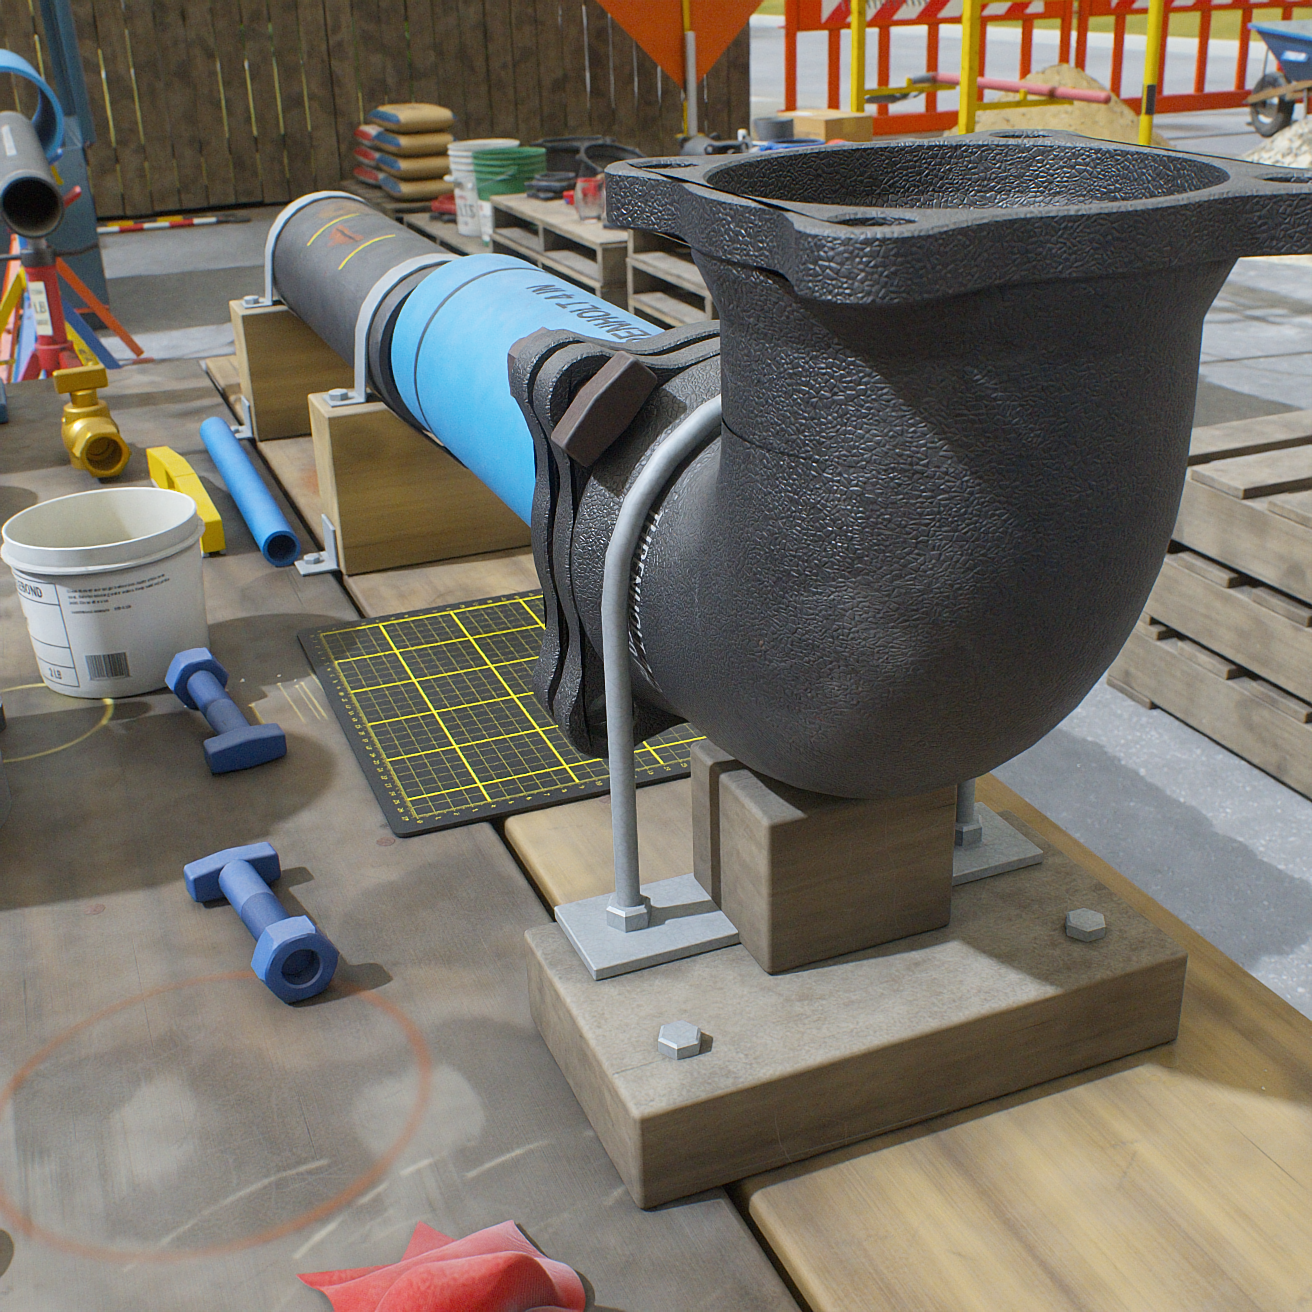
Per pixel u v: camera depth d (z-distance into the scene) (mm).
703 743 662
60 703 996
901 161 548
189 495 1257
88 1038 683
